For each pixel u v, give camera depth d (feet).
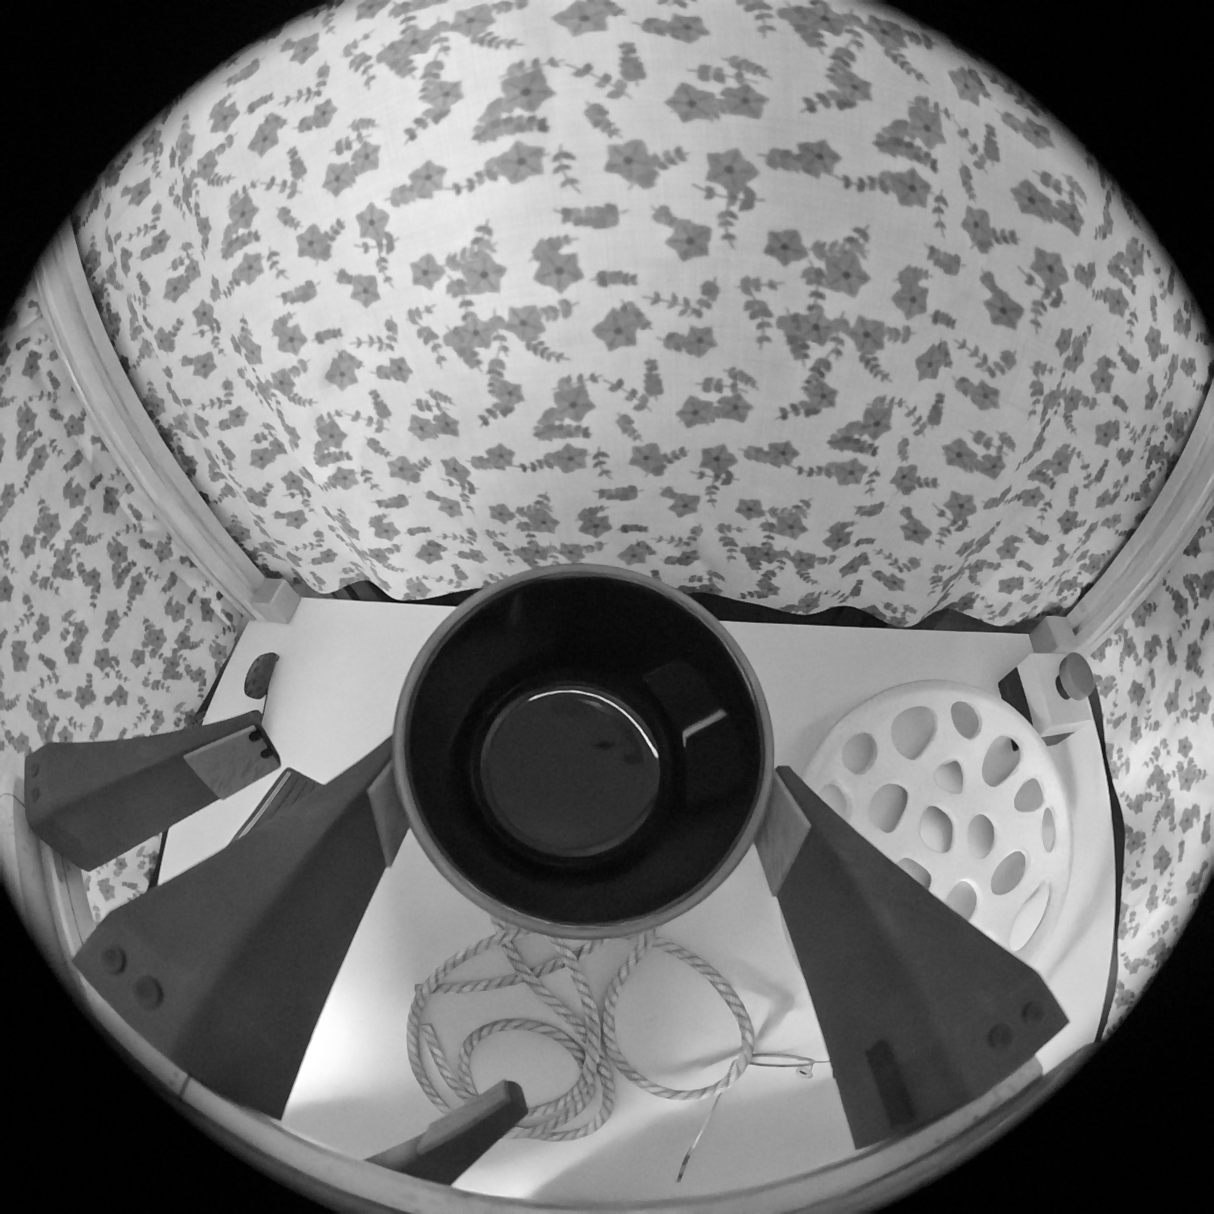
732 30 0.186
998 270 0.370
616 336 0.655
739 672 0.315
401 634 1.247
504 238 0.502
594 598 0.352
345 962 0.686
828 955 0.165
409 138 0.340
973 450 0.646
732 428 0.800
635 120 0.347
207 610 1.162
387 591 1.321
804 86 0.242
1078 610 0.846
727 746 0.332
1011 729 0.725
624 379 0.724
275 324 0.590
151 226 0.302
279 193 0.374
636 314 0.621
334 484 0.941
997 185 0.246
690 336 0.650
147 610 0.891
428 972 0.691
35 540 0.426
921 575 0.939
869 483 0.792
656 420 0.792
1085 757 0.730
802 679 1.051
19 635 0.379
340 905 0.168
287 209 0.408
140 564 0.847
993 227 0.315
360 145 0.337
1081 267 0.241
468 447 0.857
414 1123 0.415
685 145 0.377
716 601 1.830
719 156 0.388
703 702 0.367
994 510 0.738
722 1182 0.293
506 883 0.251
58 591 0.536
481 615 0.307
